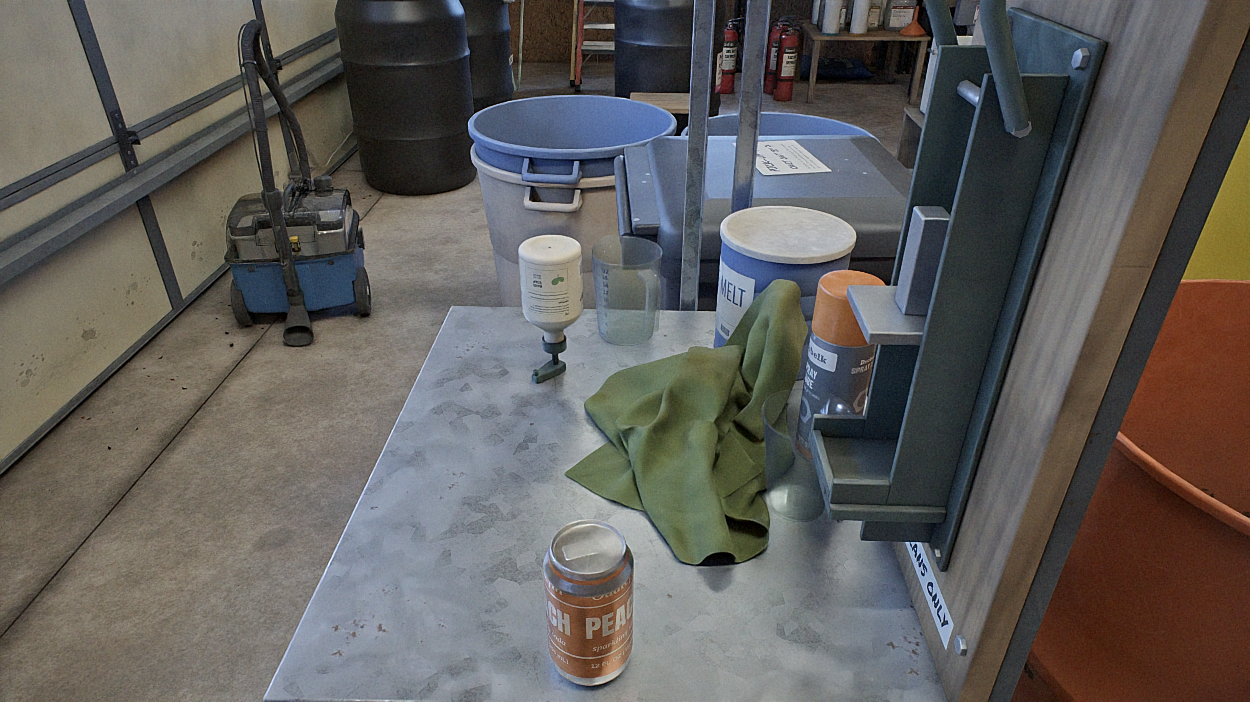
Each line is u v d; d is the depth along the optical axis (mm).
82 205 2294
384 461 846
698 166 1048
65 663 1579
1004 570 518
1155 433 1133
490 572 714
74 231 2194
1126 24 399
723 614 675
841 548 742
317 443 2175
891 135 4744
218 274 3010
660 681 619
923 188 557
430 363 1014
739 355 891
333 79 4060
